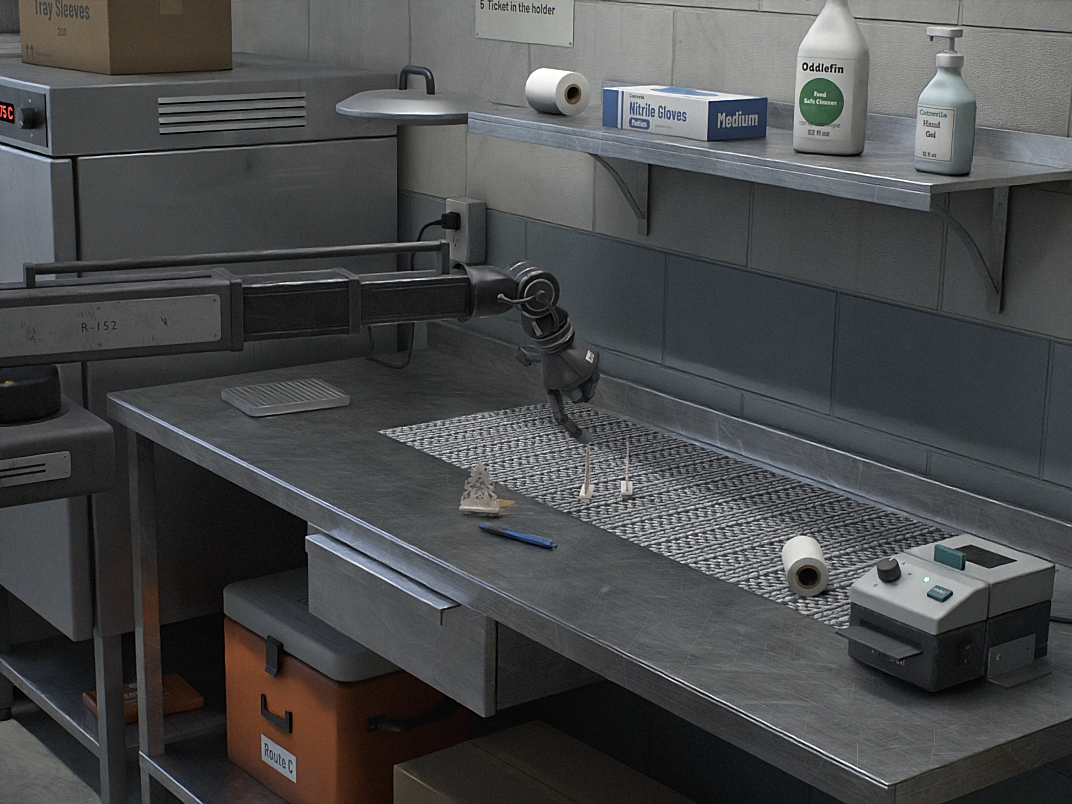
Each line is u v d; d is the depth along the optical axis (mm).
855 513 2725
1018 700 2075
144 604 3427
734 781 3169
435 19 3590
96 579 3503
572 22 3246
